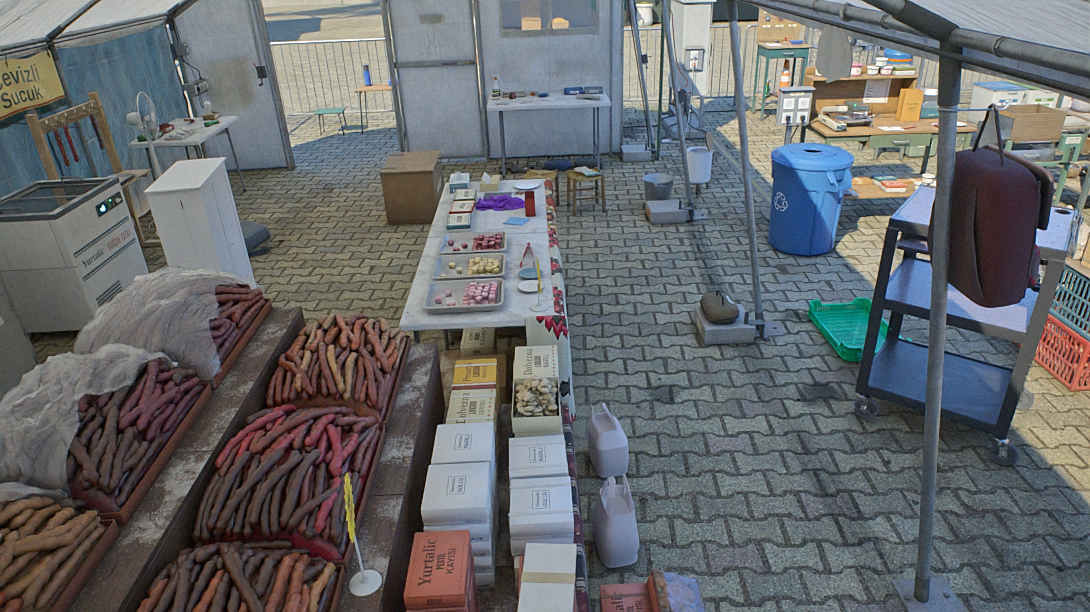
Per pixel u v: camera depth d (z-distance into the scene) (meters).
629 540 2.649
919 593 2.490
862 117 5.411
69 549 1.542
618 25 7.229
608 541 2.640
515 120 7.648
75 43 5.512
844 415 3.518
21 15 4.334
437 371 2.873
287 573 1.636
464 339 3.737
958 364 3.539
